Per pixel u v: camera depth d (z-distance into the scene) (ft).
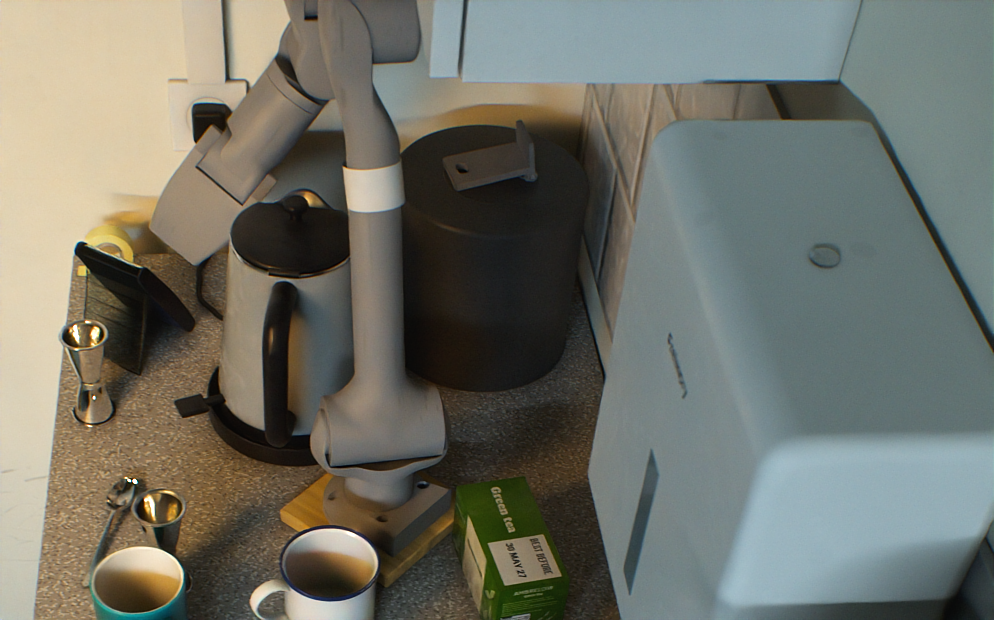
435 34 2.911
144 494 4.279
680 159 2.747
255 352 4.623
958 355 2.389
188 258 4.941
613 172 4.956
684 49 2.977
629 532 3.104
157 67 5.137
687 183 2.698
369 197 4.014
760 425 2.290
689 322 2.616
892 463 2.259
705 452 2.544
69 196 5.488
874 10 2.883
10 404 6.207
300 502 4.685
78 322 4.778
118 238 5.363
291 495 4.776
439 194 4.804
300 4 4.415
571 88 5.341
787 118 3.349
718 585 2.495
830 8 2.939
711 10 2.919
